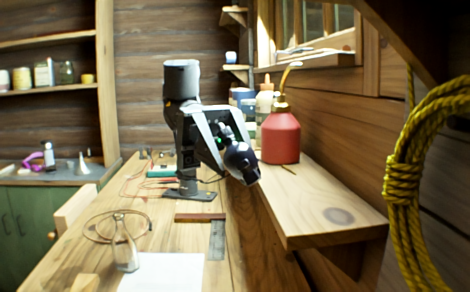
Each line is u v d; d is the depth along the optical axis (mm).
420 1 180
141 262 619
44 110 1621
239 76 1302
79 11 1520
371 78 347
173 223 815
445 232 197
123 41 1583
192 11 1587
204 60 1649
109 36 1482
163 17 1576
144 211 889
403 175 193
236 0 1242
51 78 1434
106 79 1459
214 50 1649
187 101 516
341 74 434
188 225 804
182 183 978
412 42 186
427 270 171
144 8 1564
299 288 530
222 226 781
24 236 1332
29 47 1447
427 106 161
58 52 1555
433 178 216
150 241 714
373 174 354
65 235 714
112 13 1509
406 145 195
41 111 1619
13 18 1472
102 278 551
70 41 1453
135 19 1563
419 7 181
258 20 1085
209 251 667
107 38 1451
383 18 180
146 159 1492
